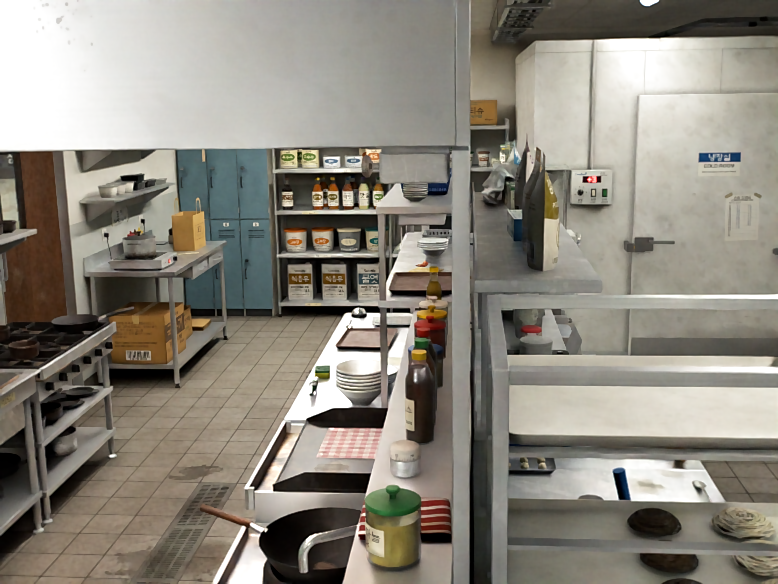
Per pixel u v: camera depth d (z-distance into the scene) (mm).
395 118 1291
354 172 8913
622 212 6112
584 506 1932
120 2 1290
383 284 3341
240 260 8693
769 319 6101
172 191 8474
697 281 6089
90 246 6645
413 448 1865
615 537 1810
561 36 8494
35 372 4297
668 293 6122
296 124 1304
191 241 7332
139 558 4198
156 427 5874
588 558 1730
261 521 2880
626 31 8431
